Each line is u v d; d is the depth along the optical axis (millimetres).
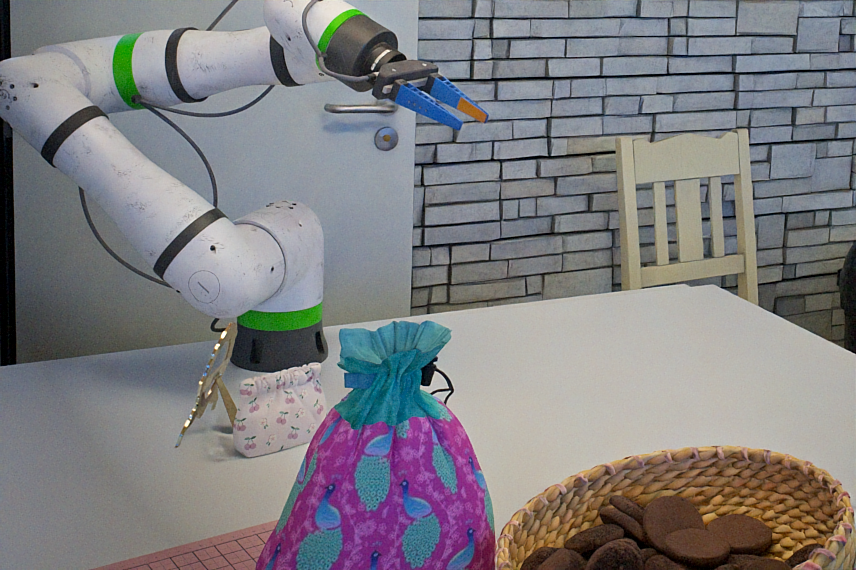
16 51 2615
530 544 1412
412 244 2965
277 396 1774
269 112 2806
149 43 2065
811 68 3718
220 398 1949
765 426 1940
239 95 2778
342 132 2867
